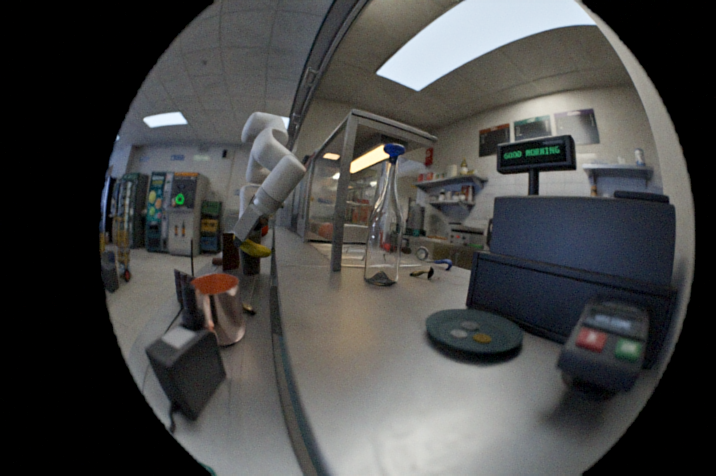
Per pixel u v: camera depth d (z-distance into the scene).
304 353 0.193
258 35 1.115
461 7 0.922
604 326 0.118
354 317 0.304
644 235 0.151
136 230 2.416
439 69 1.817
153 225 2.776
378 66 1.890
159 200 2.724
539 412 0.115
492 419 0.120
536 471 0.055
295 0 0.805
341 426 0.110
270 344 0.271
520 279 0.299
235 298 0.247
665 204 0.114
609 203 0.201
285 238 1.201
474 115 2.693
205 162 3.823
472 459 0.083
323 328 0.256
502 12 0.849
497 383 0.167
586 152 1.457
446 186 3.168
